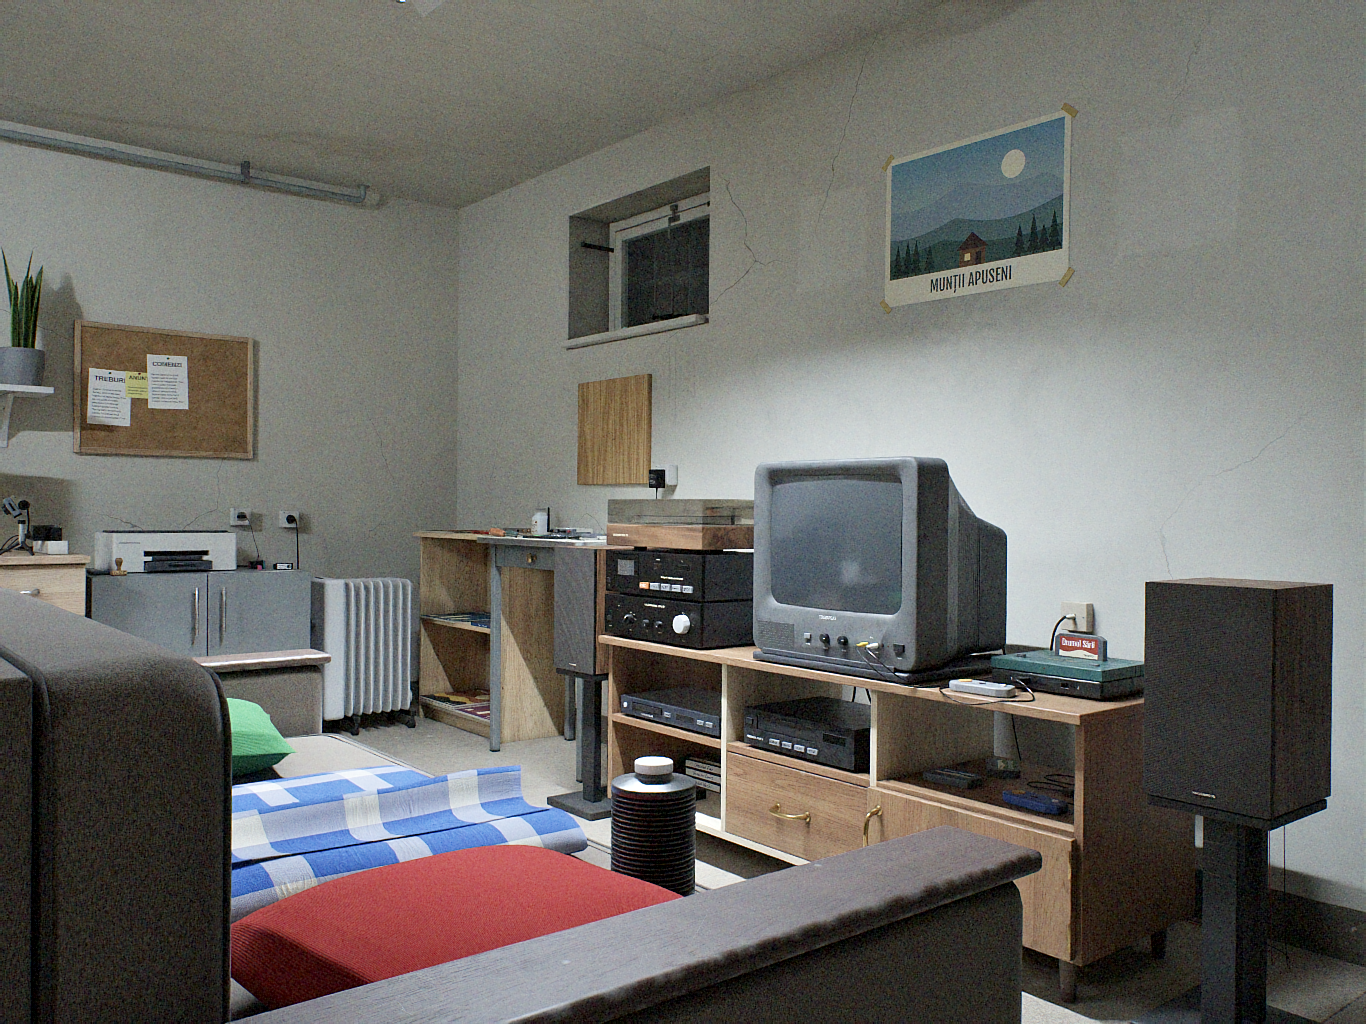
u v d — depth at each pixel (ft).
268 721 6.603
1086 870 6.617
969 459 9.795
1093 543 8.871
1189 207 8.277
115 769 2.193
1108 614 8.770
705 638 9.277
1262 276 7.869
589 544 11.923
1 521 13.348
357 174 15.357
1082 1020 6.544
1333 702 7.502
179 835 2.267
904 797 7.544
